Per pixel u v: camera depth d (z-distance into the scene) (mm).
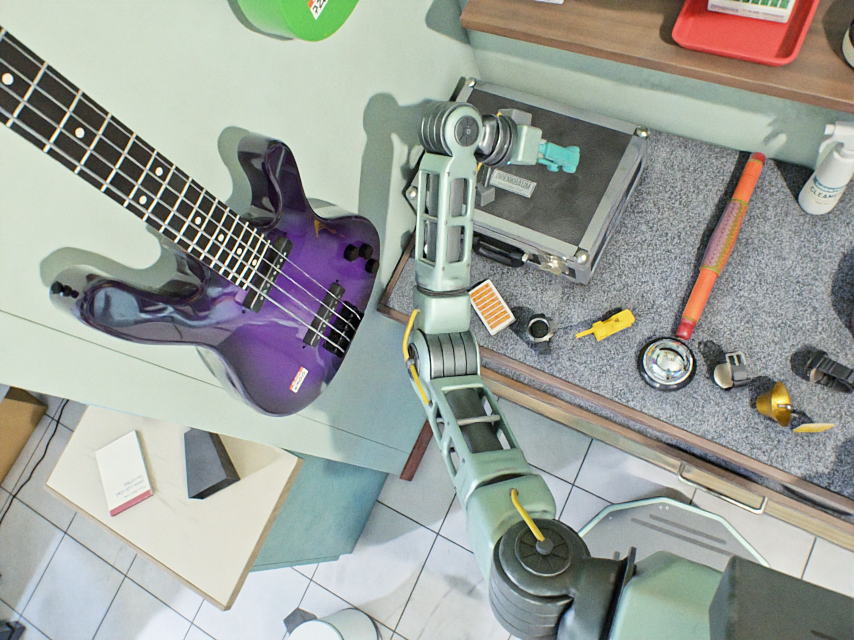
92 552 2301
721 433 1135
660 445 1450
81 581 2278
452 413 815
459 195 860
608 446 1937
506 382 1584
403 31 1108
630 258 1266
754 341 1163
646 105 1274
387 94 1135
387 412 1686
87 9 615
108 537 2299
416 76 1200
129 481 1415
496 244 1300
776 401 1121
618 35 901
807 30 830
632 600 583
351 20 972
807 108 1087
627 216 1291
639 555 1596
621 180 1166
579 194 1181
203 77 765
